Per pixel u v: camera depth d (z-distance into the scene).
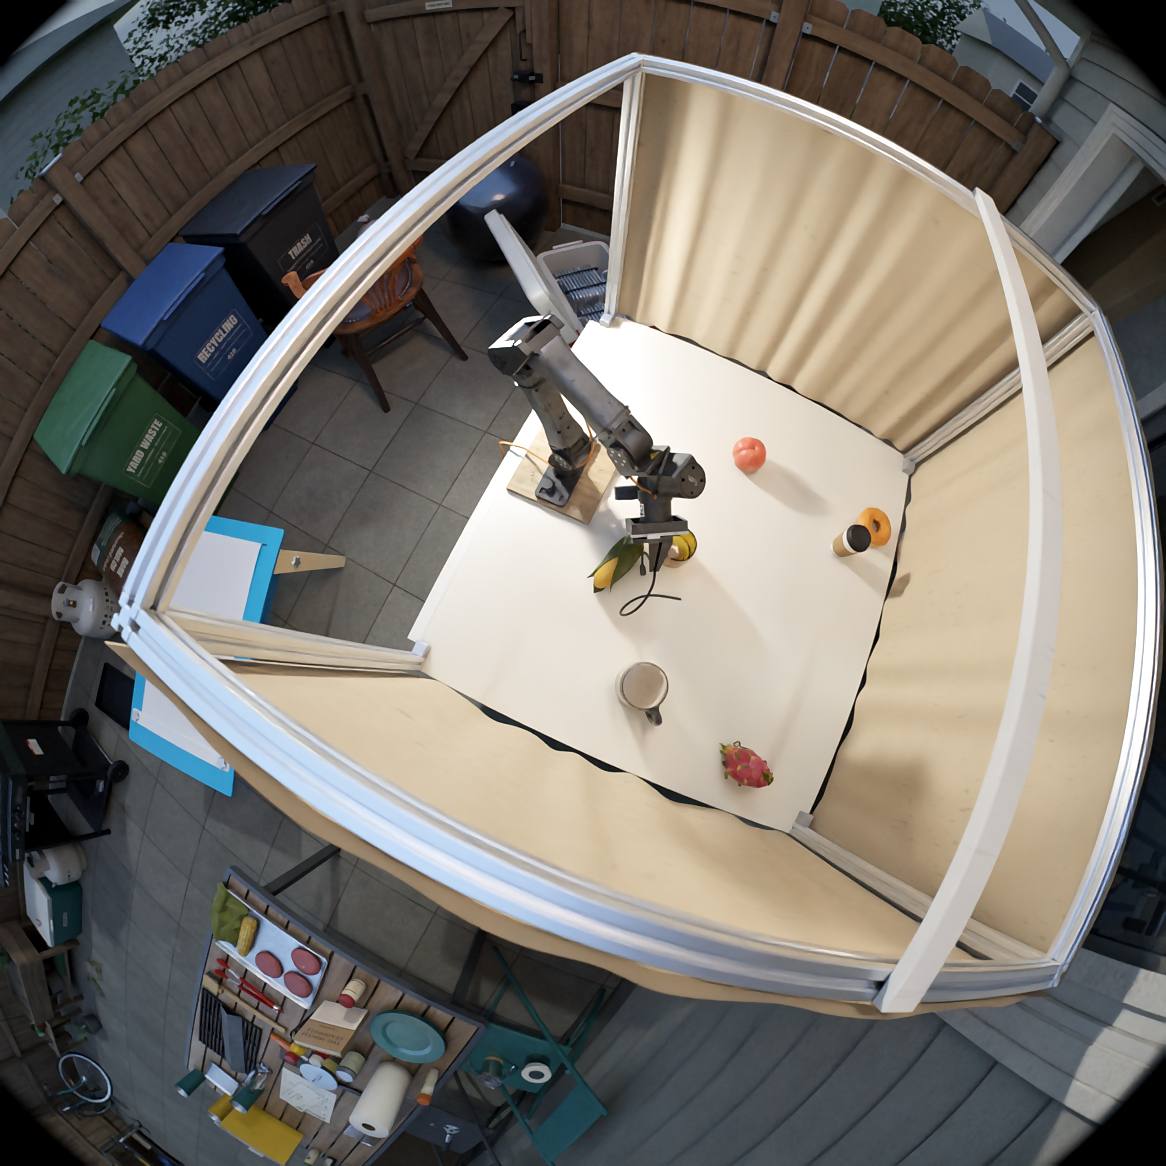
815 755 0.914
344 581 1.883
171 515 0.261
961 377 0.756
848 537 0.919
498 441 2.021
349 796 0.220
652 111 0.558
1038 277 0.424
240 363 1.631
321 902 1.570
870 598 0.990
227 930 0.882
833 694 0.943
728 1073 0.655
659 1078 0.833
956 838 0.471
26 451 1.096
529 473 1.039
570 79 1.348
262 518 1.948
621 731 0.930
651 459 0.726
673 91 0.498
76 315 1.061
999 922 0.301
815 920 0.370
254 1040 0.792
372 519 1.943
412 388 2.088
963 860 0.194
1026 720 0.208
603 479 1.036
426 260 2.299
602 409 0.691
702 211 0.743
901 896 0.478
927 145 0.912
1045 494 0.244
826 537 1.022
